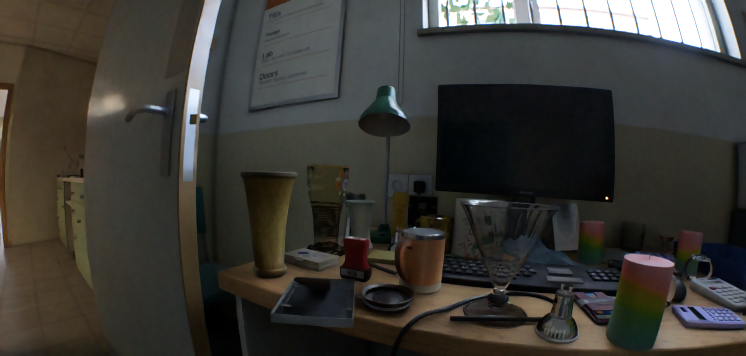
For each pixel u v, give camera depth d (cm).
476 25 86.6
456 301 39.9
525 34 81.7
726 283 26.9
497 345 27.8
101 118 67.3
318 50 114.0
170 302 49.9
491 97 73.0
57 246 219.3
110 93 63.8
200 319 49.8
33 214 204.0
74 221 151.5
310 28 115.5
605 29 67.6
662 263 20.9
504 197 88.9
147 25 53.8
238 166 137.4
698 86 54.6
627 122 69.7
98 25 189.4
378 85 104.8
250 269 49.4
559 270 46.9
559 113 65.7
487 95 73.4
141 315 58.3
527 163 70.3
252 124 132.5
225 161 141.9
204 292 96.7
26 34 131.8
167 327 52.0
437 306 38.2
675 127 61.4
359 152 109.2
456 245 63.2
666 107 62.3
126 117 44.5
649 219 67.8
